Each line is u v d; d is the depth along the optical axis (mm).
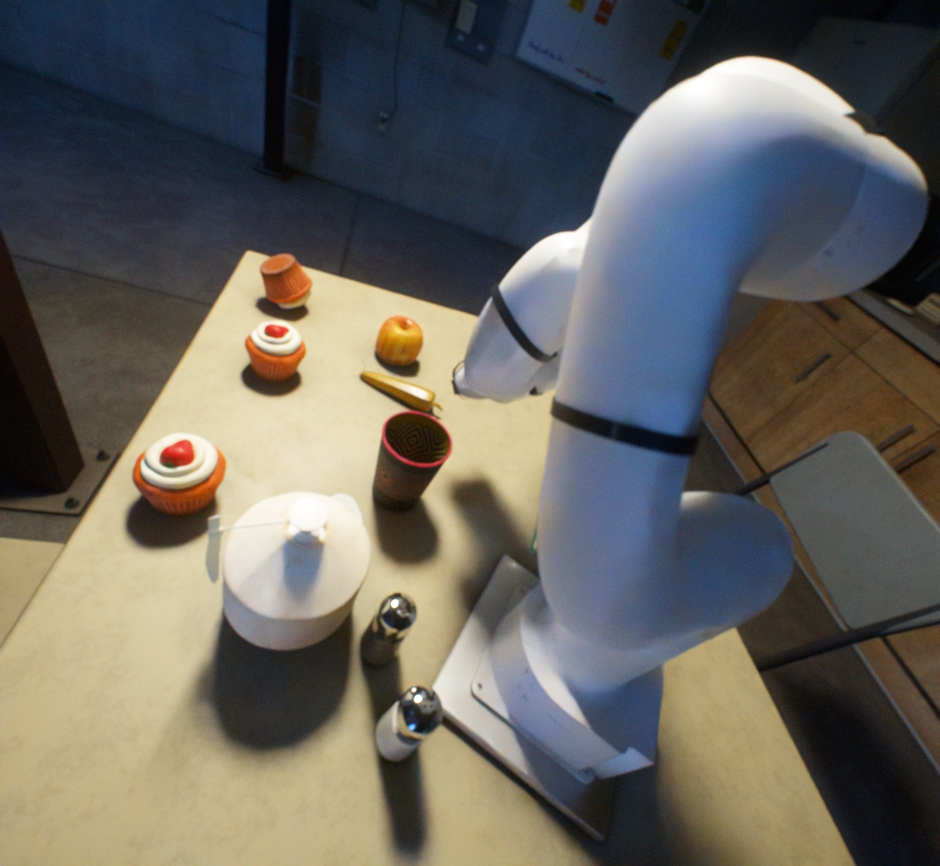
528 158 3057
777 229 181
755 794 458
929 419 1602
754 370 2271
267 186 2691
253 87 2689
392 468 473
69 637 355
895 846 1261
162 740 333
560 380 231
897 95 1792
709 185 167
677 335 176
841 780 1336
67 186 1998
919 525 771
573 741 376
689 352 176
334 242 2512
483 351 397
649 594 205
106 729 327
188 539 433
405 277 2524
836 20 2075
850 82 1951
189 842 305
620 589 205
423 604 468
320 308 765
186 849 302
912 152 1945
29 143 2120
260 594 326
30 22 2450
